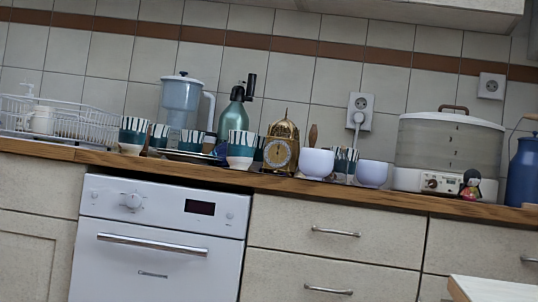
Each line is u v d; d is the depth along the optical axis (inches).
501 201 107.44
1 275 91.70
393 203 85.83
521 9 96.62
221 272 87.74
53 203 91.42
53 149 90.81
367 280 86.60
